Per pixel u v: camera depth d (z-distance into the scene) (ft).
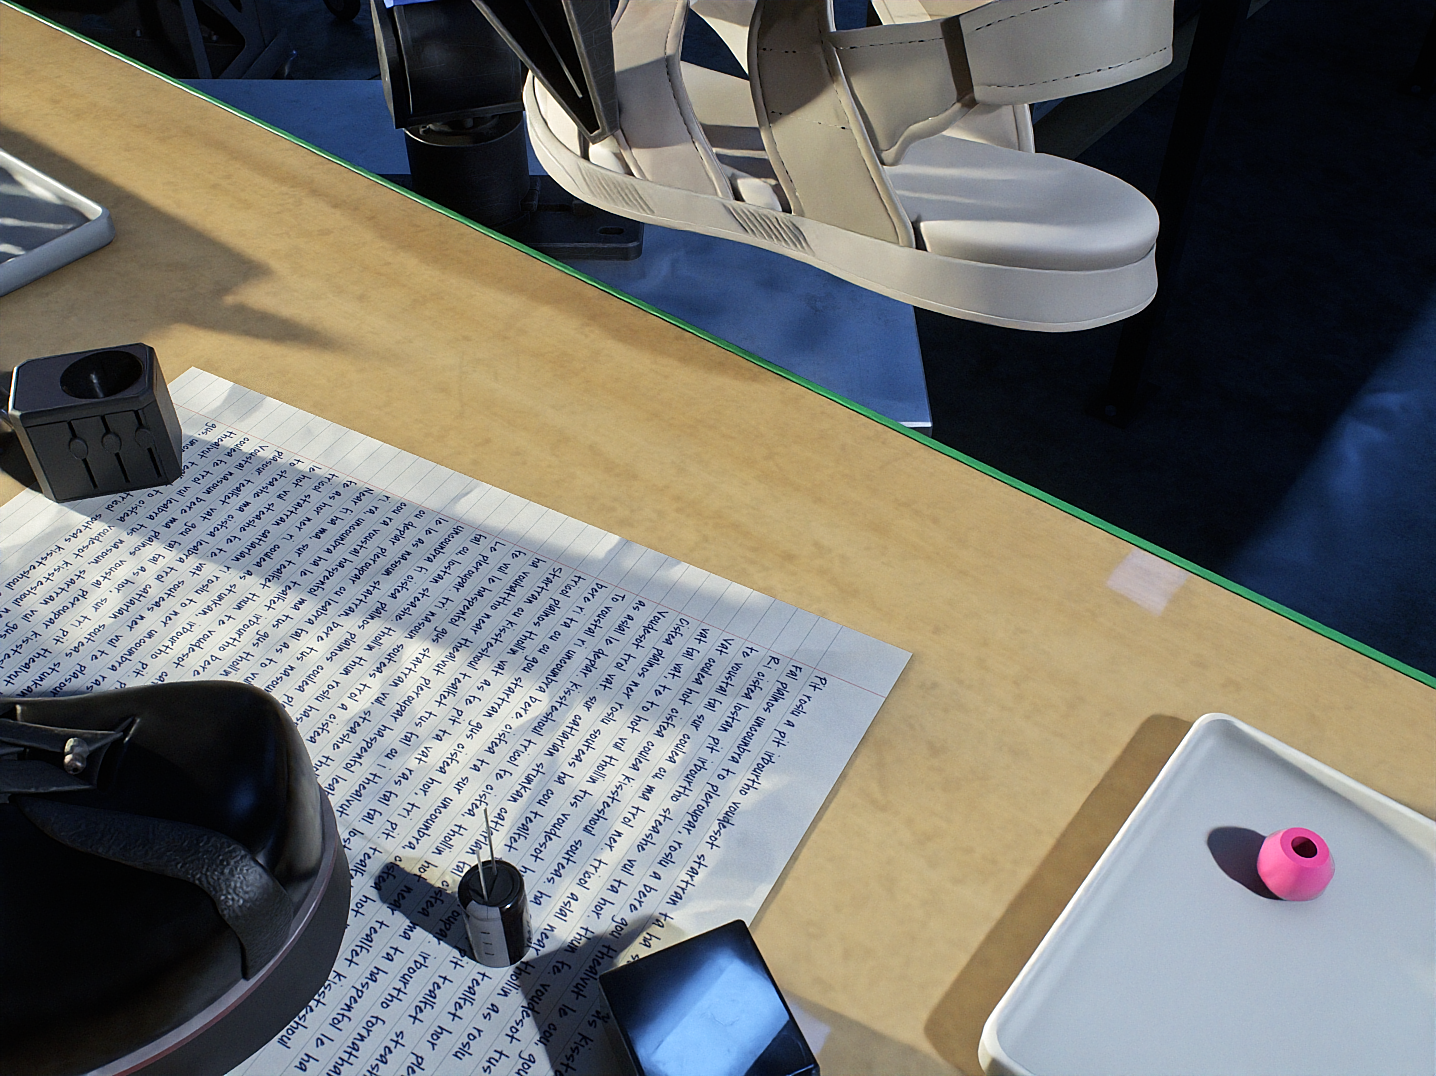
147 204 2.029
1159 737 1.333
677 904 1.201
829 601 1.460
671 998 1.055
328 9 9.174
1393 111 8.183
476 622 1.437
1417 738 1.332
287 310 1.837
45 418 1.483
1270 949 1.158
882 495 1.579
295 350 1.774
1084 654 1.408
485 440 1.647
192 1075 1.066
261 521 1.545
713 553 1.511
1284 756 1.270
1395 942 1.163
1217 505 5.728
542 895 1.207
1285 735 1.335
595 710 1.354
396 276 1.895
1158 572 1.492
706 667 1.394
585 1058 1.102
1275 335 6.579
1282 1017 1.115
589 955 1.166
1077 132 6.522
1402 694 1.371
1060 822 1.263
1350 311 6.721
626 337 1.796
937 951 1.170
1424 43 8.227
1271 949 1.158
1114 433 6.058
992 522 1.547
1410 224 7.288
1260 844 1.231
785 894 1.209
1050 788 1.290
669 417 1.679
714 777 1.297
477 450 1.634
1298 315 6.696
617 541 1.523
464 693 1.369
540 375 1.738
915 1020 1.126
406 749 1.320
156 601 1.457
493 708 1.355
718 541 1.525
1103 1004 1.122
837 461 1.621
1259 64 8.620
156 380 1.542
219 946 1.007
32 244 1.927
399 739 1.328
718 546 1.519
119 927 0.983
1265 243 7.154
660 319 1.825
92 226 1.907
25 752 1.052
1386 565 5.479
